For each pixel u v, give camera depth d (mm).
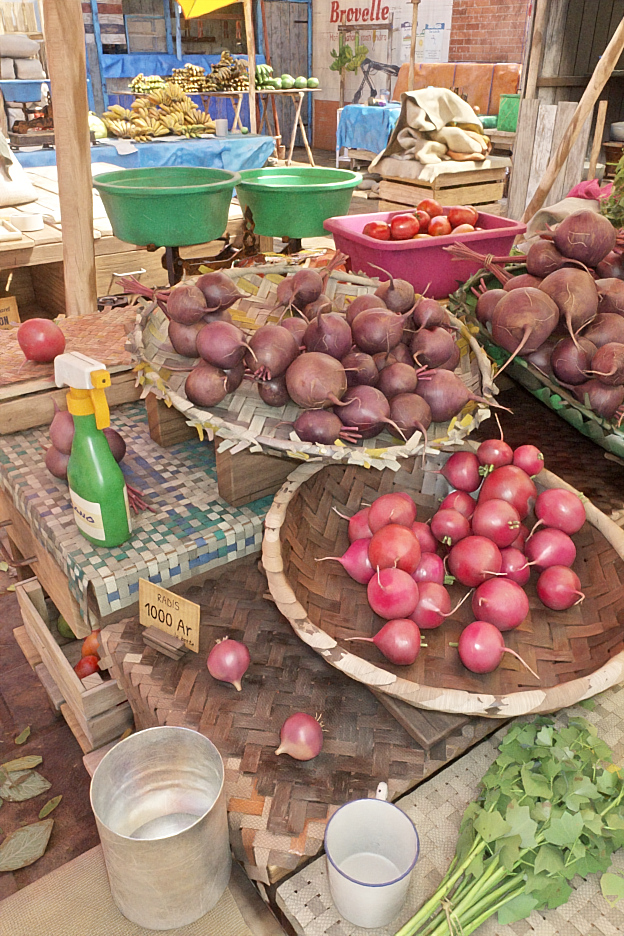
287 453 807
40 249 2557
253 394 922
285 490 826
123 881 558
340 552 869
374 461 805
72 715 1303
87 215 1424
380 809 587
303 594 791
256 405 905
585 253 1087
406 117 4434
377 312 919
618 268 1196
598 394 987
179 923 578
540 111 5020
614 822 579
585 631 786
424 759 670
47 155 4983
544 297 990
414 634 717
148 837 642
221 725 701
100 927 579
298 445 785
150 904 562
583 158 4870
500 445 880
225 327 830
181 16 10029
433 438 898
